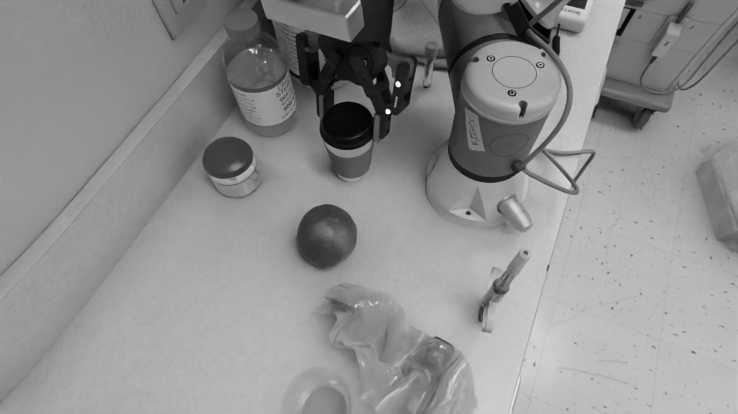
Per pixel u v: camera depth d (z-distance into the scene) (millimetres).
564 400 1313
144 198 569
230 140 576
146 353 514
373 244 572
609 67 1617
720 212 1533
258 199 606
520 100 414
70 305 521
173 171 602
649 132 1755
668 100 1597
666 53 1433
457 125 481
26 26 399
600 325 1412
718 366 1356
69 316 526
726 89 1845
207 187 616
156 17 515
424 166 627
